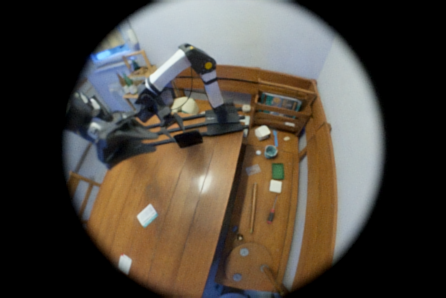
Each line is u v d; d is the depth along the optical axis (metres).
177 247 0.490
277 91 1.018
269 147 0.956
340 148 0.526
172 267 0.442
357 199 0.347
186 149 0.731
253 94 1.119
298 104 0.933
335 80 0.590
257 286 0.564
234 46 0.825
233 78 1.025
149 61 1.056
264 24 0.632
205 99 1.393
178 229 0.531
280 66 0.868
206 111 0.823
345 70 0.484
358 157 0.391
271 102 0.997
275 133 1.081
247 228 0.761
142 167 0.692
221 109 0.656
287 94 1.011
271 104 1.012
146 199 0.603
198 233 0.522
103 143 0.181
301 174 0.953
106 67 1.152
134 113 0.307
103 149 0.192
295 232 0.767
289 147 1.017
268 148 0.962
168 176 0.660
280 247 0.679
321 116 0.674
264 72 0.903
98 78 1.334
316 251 0.417
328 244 0.371
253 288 0.559
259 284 0.570
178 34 0.798
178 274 0.426
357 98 0.412
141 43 0.880
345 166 0.467
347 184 0.428
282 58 0.807
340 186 0.472
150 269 0.432
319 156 0.646
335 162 0.551
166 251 0.479
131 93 1.069
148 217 0.555
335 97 0.598
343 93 0.520
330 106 0.654
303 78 0.842
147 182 0.647
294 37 0.645
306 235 0.552
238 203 0.844
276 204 0.820
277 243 0.694
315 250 0.427
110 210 0.568
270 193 0.860
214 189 0.617
